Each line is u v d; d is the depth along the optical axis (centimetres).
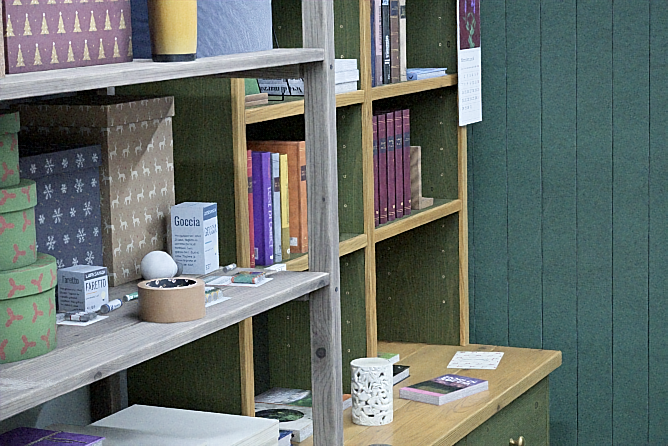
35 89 198.7
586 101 413.2
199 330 237.8
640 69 406.2
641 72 406.2
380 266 414.7
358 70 346.7
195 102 298.5
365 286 353.3
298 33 351.4
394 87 361.4
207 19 248.4
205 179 300.0
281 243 321.4
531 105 419.4
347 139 350.1
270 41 271.2
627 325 417.0
